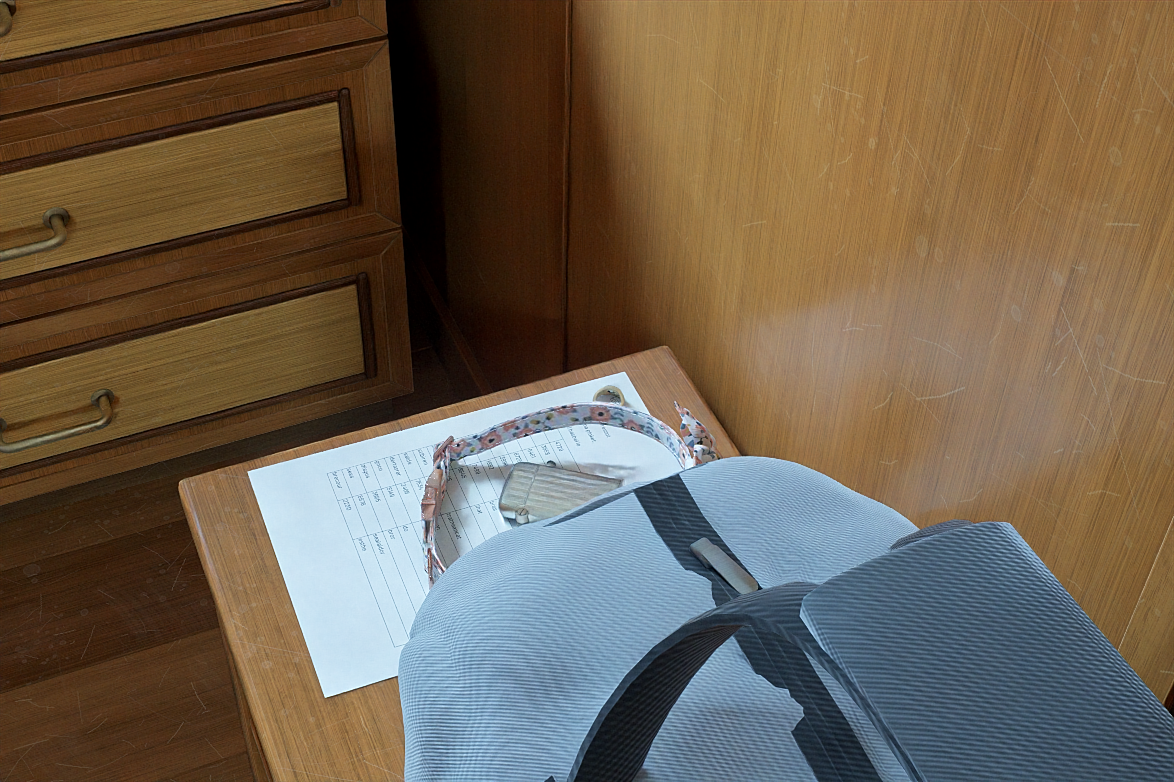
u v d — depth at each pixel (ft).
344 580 2.952
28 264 4.199
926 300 2.474
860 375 2.744
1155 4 1.826
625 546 2.036
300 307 4.655
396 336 4.891
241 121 4.163
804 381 2.957
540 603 1.939
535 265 4.338
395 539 3.022
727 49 2.891
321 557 2.989
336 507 3.075
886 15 2.365
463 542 3.020
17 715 4.515
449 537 3.028
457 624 1.995
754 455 3.269
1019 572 1.464
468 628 1.967
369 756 2.696
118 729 4.489
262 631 2.872
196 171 4.213
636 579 1.972
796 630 1.472
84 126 4.010
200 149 4.174
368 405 5.295
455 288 5.233
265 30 4.036
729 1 2.833
